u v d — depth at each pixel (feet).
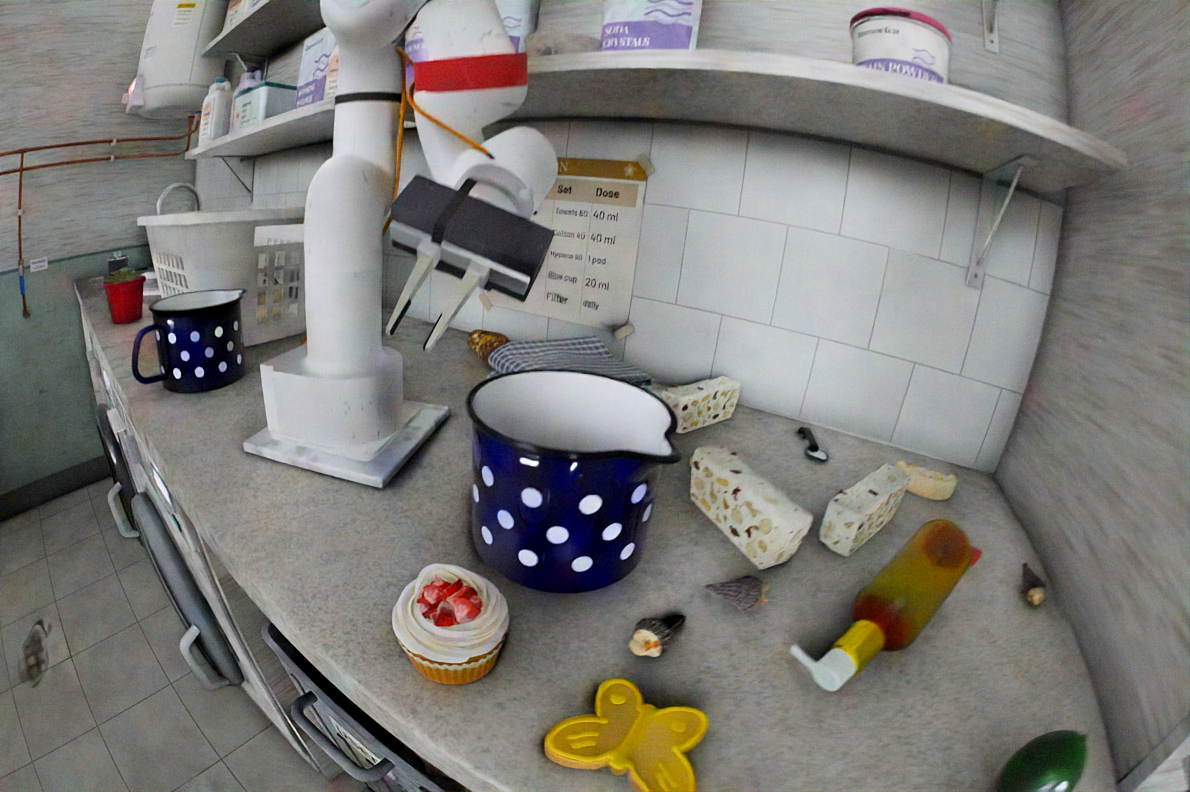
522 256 1.214
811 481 1.637
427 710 0.672
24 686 1.320
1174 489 0.521
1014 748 0.497
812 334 2.104
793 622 0.964
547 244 1.258
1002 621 0.877
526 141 1.348
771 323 2.186
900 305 1.871
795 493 1.547
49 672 1.682
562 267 2.626
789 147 1.932
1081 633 0.727
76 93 2.807
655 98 1.799
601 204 2.432
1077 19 0.873
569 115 2.351
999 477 1.708
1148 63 0.503
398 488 1.322
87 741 1.413
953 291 1.731
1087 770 0.339
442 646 0.693
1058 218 1.372
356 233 1.268
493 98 1.251
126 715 1.906
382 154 1.556
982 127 1.039
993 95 1.392
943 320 1.784
